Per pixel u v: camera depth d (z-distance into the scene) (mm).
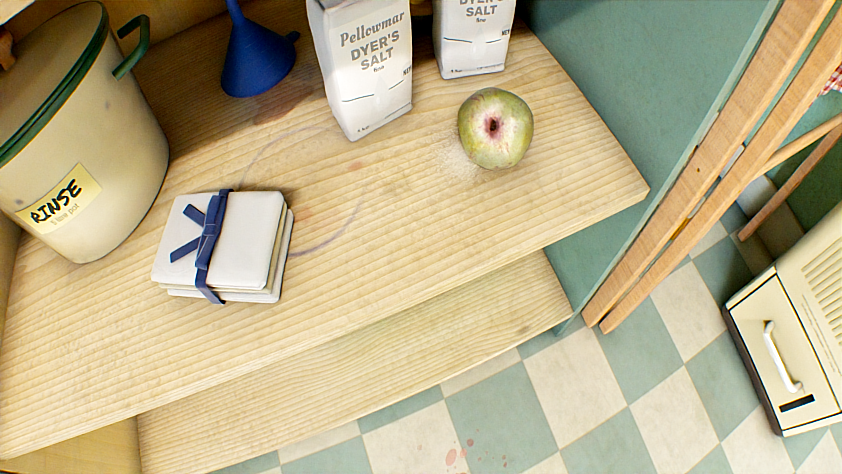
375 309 329
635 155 382
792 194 679
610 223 463
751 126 295
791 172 668
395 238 359
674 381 666
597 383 679
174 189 401
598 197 370
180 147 430
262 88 460
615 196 370
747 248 784
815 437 567
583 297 581
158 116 462
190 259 312
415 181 386
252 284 302
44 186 263
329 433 664
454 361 598
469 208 370
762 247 783
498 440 648
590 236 517
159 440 546
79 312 335
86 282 351
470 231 359
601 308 660
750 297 617
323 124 429
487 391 688
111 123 307
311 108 442
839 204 405
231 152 419
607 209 365
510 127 332
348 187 387
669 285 757
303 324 325
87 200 307
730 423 614
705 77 263
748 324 631
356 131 402
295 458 645
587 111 425
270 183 395
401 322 630
